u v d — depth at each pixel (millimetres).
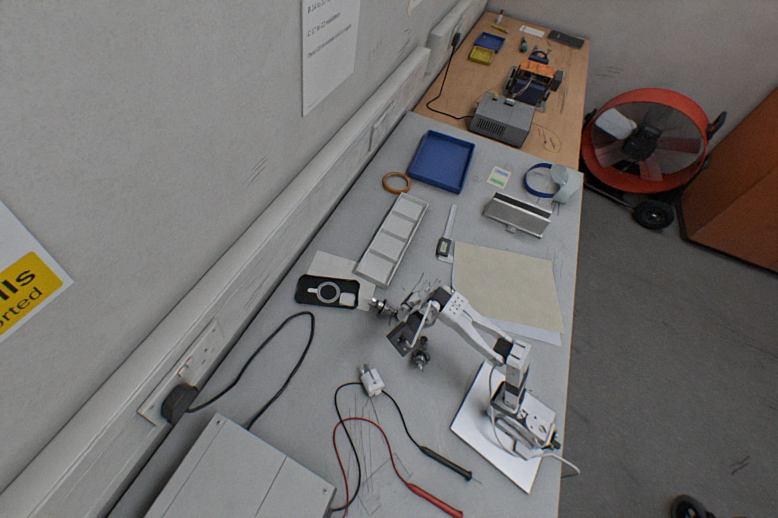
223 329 642
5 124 275
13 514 394
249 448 617
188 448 684
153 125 398
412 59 1209
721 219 2208
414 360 839
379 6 839
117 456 496
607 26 2343
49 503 409
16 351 356
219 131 502
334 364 814
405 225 1100
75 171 339
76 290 391
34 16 266
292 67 606
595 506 1419
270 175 683
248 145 578
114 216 398
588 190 2683
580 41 2349
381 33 919
